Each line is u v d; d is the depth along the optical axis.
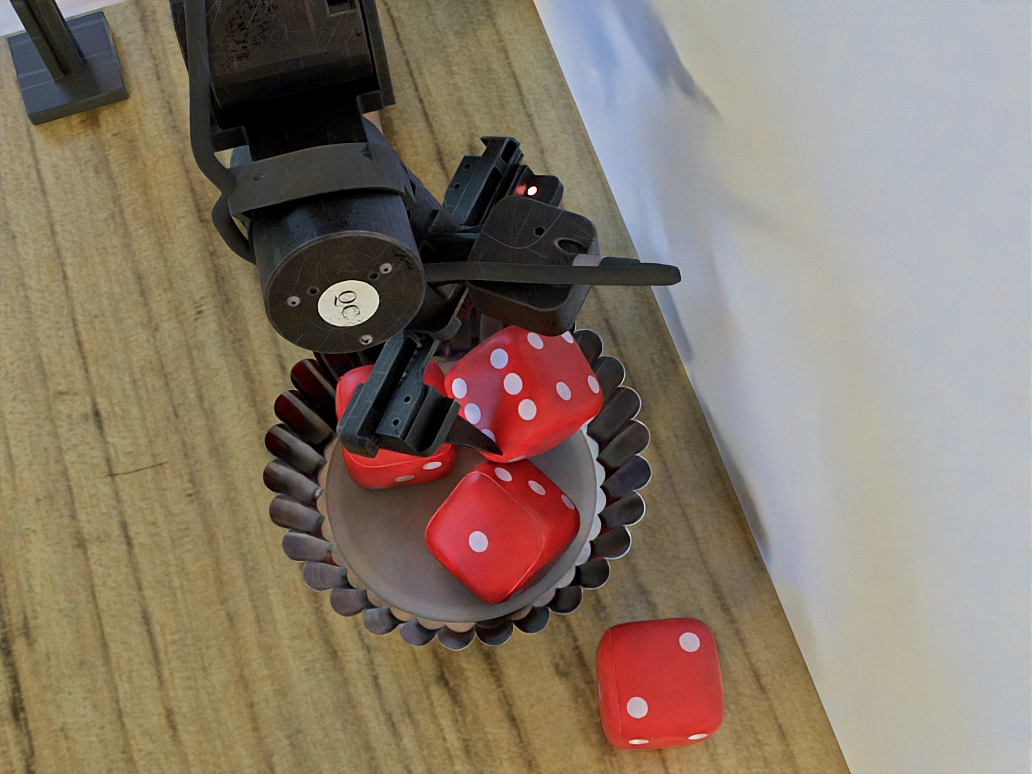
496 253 0.606
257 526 0.802
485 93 0.894
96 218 0.865
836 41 0.477
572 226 0.607
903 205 0.466
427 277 0.603
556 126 0.887
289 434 0.773
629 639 0.721
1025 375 0.421
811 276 0.573
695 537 0.800
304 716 0.767
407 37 0.908
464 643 0.736
